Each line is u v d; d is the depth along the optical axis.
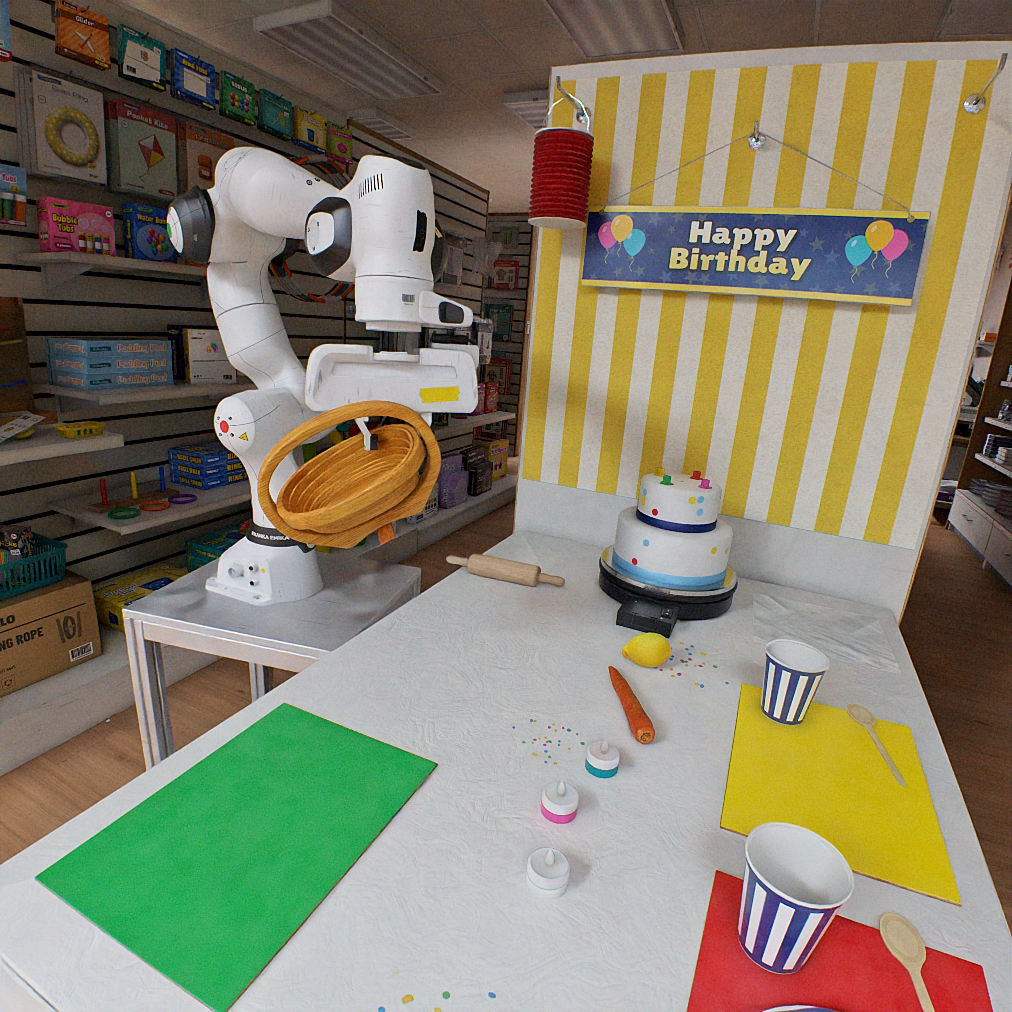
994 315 5.582
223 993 0.395
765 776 0.658
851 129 1.014
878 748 0.714
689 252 1.149
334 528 0.664
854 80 0.993
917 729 0.765
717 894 0.506
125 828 0.522
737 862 0.546
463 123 5.034
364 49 3.555
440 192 3.720
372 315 0.641
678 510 1.029
